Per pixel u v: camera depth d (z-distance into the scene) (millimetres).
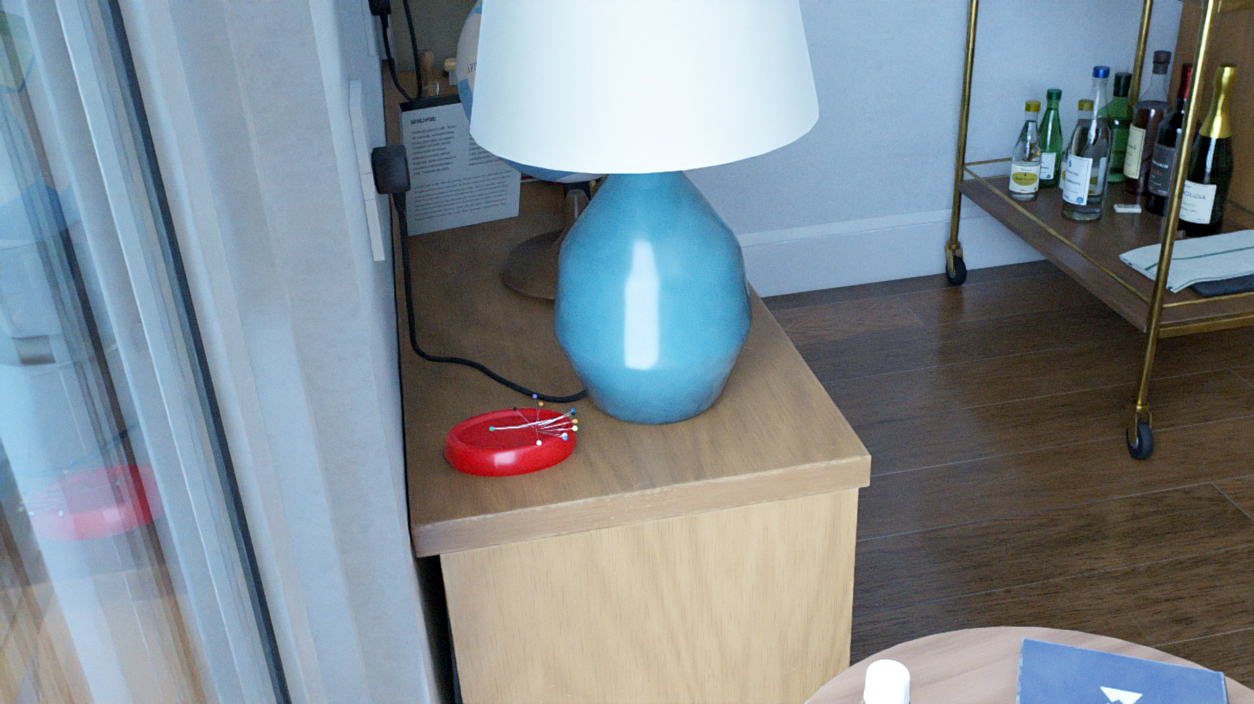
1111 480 2008
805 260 2680
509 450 923
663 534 934
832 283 2721
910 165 2638
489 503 903
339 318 712
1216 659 1627
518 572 924
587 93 793
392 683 848
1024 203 2473
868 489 2021
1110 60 2614
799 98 848
